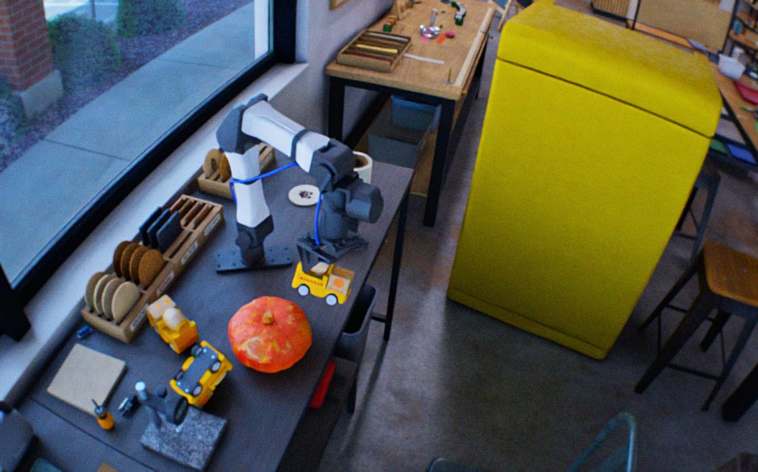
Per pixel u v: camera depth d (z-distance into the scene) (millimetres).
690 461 1813
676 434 1927
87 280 1114
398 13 3112
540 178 1936
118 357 1088
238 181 1167
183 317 1093
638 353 2288
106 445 913
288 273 1351
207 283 1297
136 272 1208
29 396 960
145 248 1238
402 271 2620
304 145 1022
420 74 2503
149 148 1575
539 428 1972
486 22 3305
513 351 2279
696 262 1971
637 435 862
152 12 4954
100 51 4088
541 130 1833
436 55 2724
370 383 2106
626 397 2091
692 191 2882
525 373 2187
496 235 2169
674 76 1536
